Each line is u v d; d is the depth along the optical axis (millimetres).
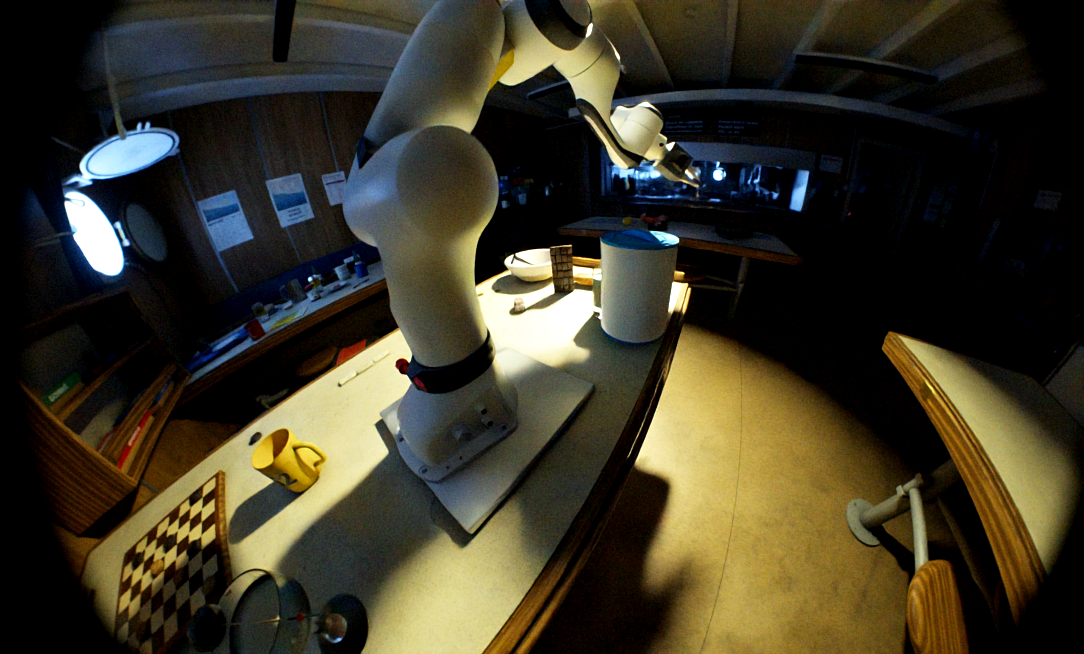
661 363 457
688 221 1929
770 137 2035
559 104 2875
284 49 459
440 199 137
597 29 254
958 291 754
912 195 1216
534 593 163
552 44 208
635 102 2156
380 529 207
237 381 943
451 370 266
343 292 1081
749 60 1249
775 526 564
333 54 797
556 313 666
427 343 244
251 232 1063
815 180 1954
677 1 779
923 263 1183
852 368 1099
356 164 179
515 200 3211
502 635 126
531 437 323
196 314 753
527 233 3203
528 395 395
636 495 806
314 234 1511
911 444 545
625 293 423
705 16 862
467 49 155
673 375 1368
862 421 777
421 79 148
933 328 1025
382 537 199
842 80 933
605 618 444
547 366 456
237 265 1023
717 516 666
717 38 1071
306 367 961
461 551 199
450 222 153
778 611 327
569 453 313
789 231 2449
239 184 884
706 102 1844
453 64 154
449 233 160
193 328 682
